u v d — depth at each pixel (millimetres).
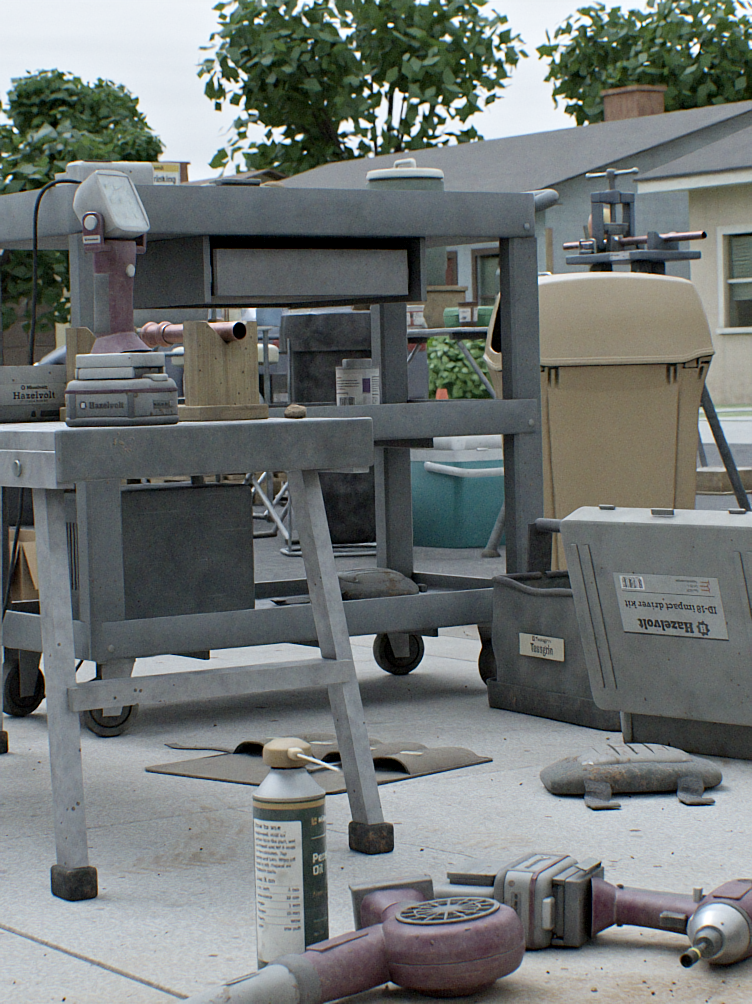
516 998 2203
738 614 3358
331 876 2757
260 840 2268
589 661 3595
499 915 2207
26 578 5444
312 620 4003
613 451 5498
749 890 2339
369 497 7671
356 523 7679
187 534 4019
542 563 4148
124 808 3224
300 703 4198
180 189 3845
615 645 3546
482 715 3997
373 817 2883
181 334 2996
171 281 3981
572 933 2371
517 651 3994
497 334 5874
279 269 3987
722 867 2749
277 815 2255
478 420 4176
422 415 4111
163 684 2748
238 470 2762
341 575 4265
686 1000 2180
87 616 3794
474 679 4458
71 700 2690
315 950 2171
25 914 2601
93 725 3848
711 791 3235
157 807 3225
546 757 3552
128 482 11165
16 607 4181
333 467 2833
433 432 4125
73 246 3771
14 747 3780
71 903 2649
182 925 2530
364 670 4634
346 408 4027
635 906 2376
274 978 2117
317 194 3985
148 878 2771
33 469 2692
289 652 4962
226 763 3558
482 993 2224
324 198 3992
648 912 2367
